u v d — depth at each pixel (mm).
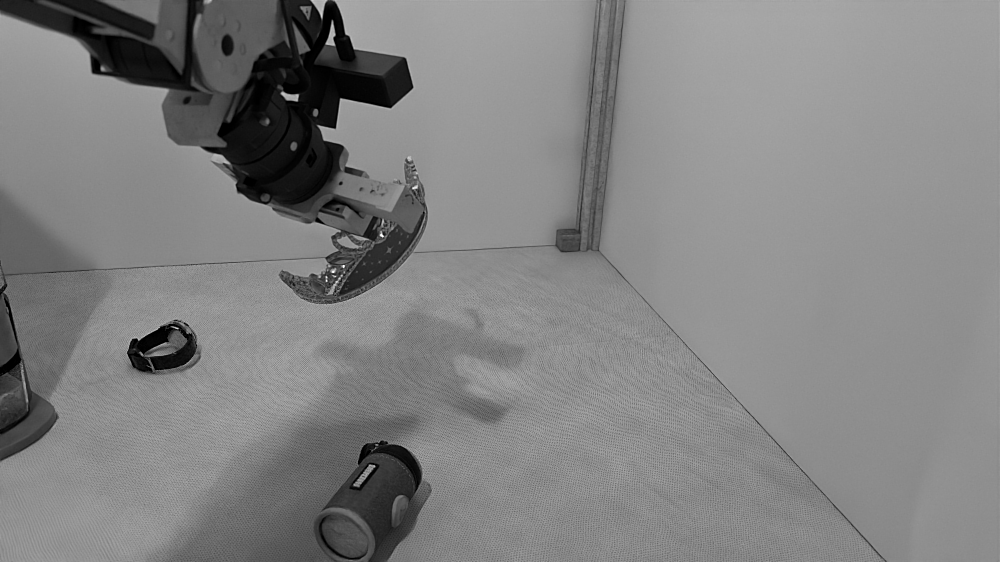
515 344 897
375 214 563
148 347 834
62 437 702
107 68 438
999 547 503
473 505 647
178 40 408
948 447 540
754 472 704
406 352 869
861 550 619
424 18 993
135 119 959
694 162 868
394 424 745
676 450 729
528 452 716
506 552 601
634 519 641
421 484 668
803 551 615
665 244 950
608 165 1110
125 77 427
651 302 1000
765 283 748
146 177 991
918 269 558
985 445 510
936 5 526
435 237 1125
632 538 621
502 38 1028
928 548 564
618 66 1053
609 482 682
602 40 1032
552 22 1035
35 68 908
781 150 709
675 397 811
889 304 588
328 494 651
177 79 434
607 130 1088
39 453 679
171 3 398
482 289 1027
